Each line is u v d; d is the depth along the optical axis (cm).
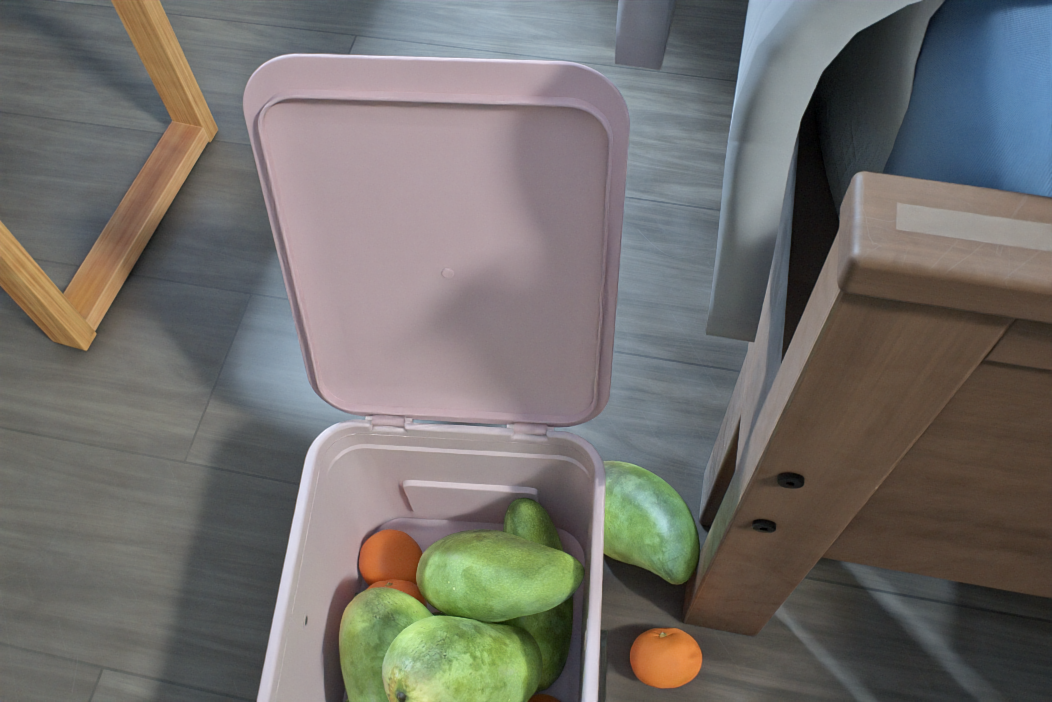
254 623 76.7
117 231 93.3
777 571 59.4
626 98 103.2
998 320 31.9
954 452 42.1
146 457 84.2
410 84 46.9
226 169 100.2
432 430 63.8
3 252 75.8
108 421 86.1
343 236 54.4
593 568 58.7
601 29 108.5
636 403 85.2
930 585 76.3
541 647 68.6
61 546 80.4
